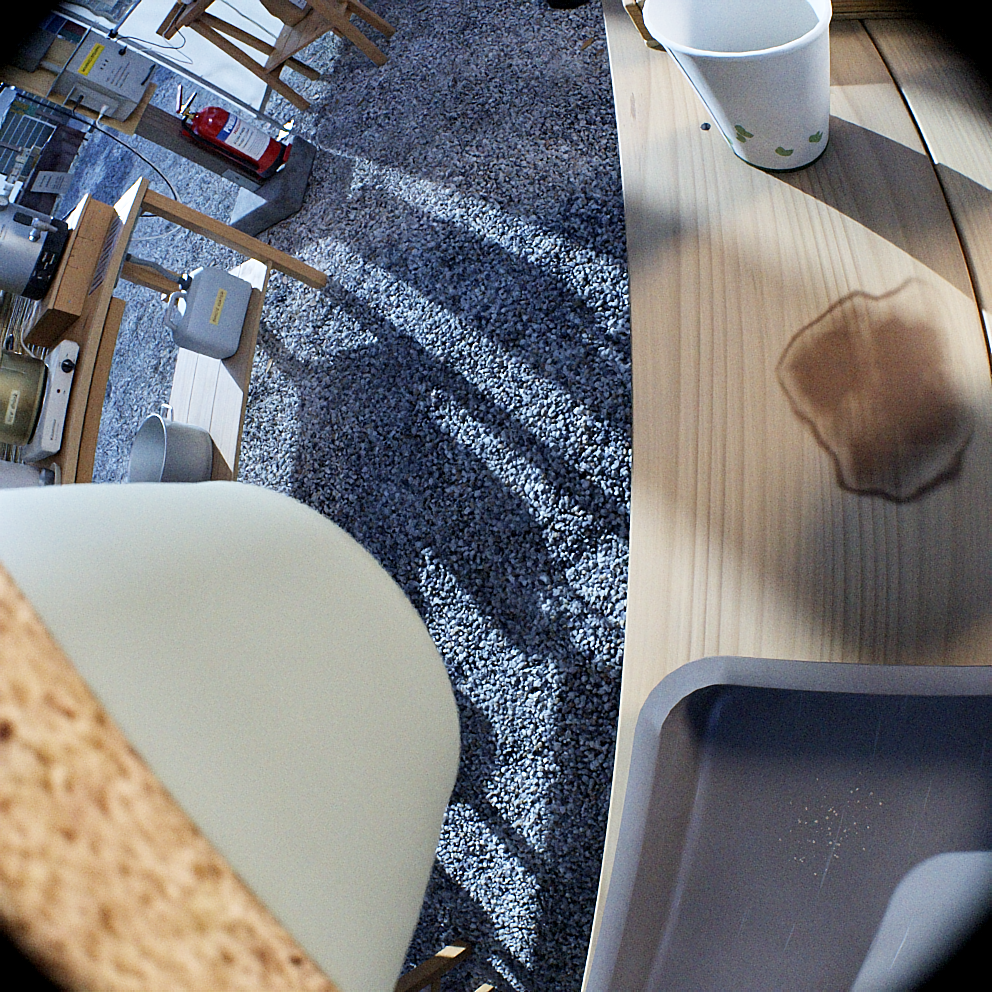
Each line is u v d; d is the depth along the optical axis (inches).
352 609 2.14
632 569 9.67
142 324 104.58
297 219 76.43
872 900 6.18
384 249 64.16
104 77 44.46
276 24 81.43
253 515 2.21
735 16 7.16
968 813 5.66
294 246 75.42
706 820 8.11
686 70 7.06
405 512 56.89
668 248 9.98
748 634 8.45
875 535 7.54
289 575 1.97
